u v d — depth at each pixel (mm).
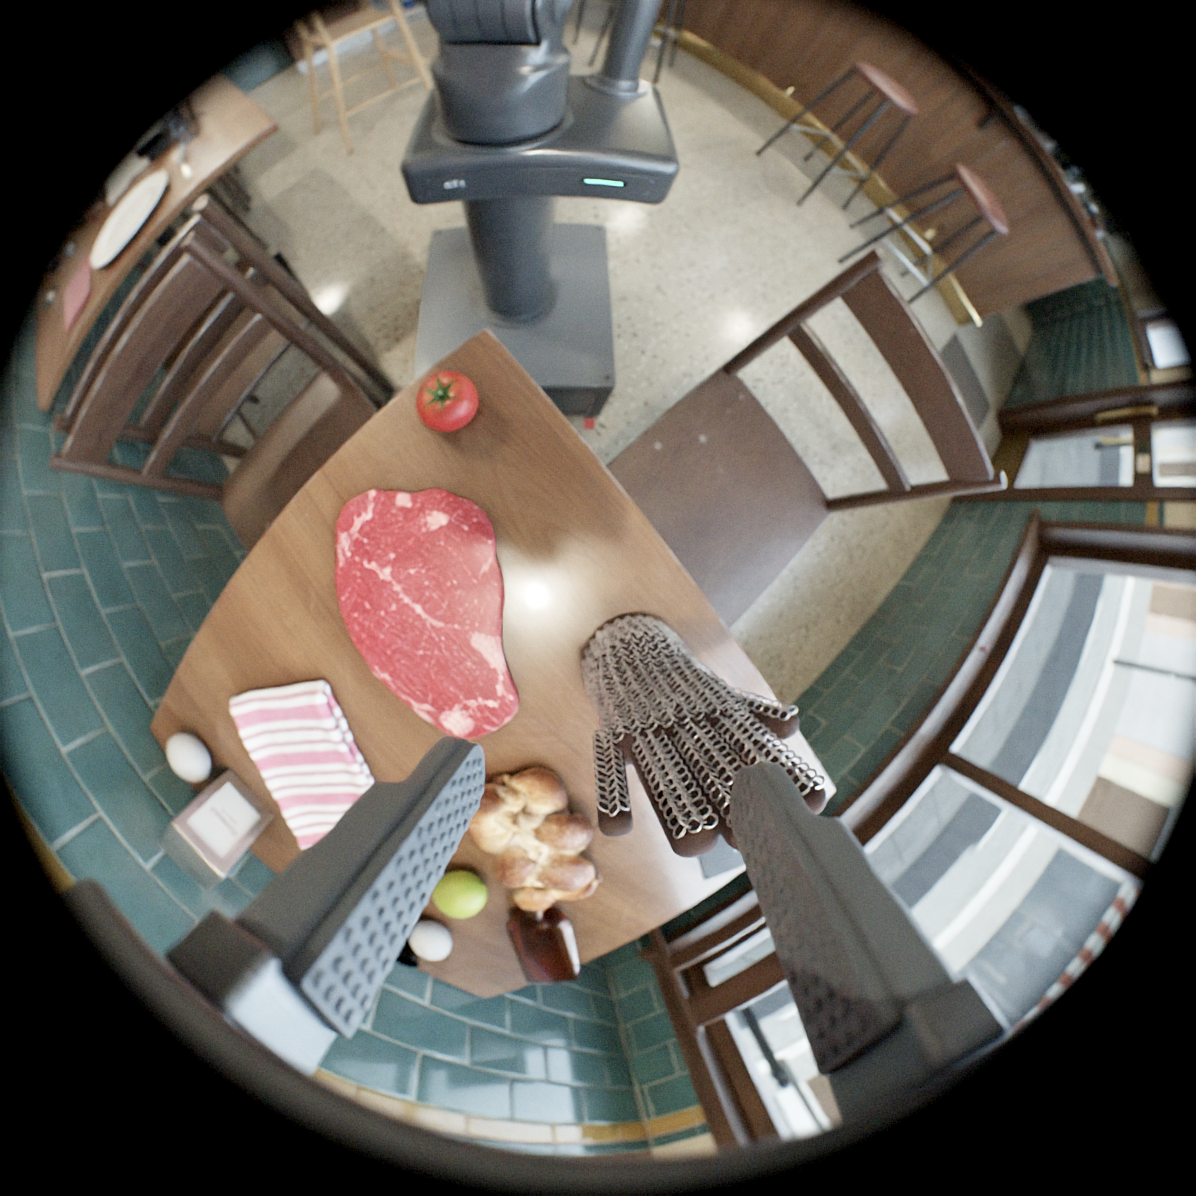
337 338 648
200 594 584
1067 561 702
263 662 338
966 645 857
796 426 1202
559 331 774
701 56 880
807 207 1123
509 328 756
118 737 239
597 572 386
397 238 921
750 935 706
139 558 433
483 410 353
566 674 392
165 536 534
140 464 502
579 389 822
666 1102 294
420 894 50
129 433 292
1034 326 1507
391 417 339
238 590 326
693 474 689
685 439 681
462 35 101
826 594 1285
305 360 930
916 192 721
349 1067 153
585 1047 438
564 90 199
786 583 1252
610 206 1018
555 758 400
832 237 1155
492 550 352
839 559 1281
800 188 1107
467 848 397
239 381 525
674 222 1058
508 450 361
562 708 396
